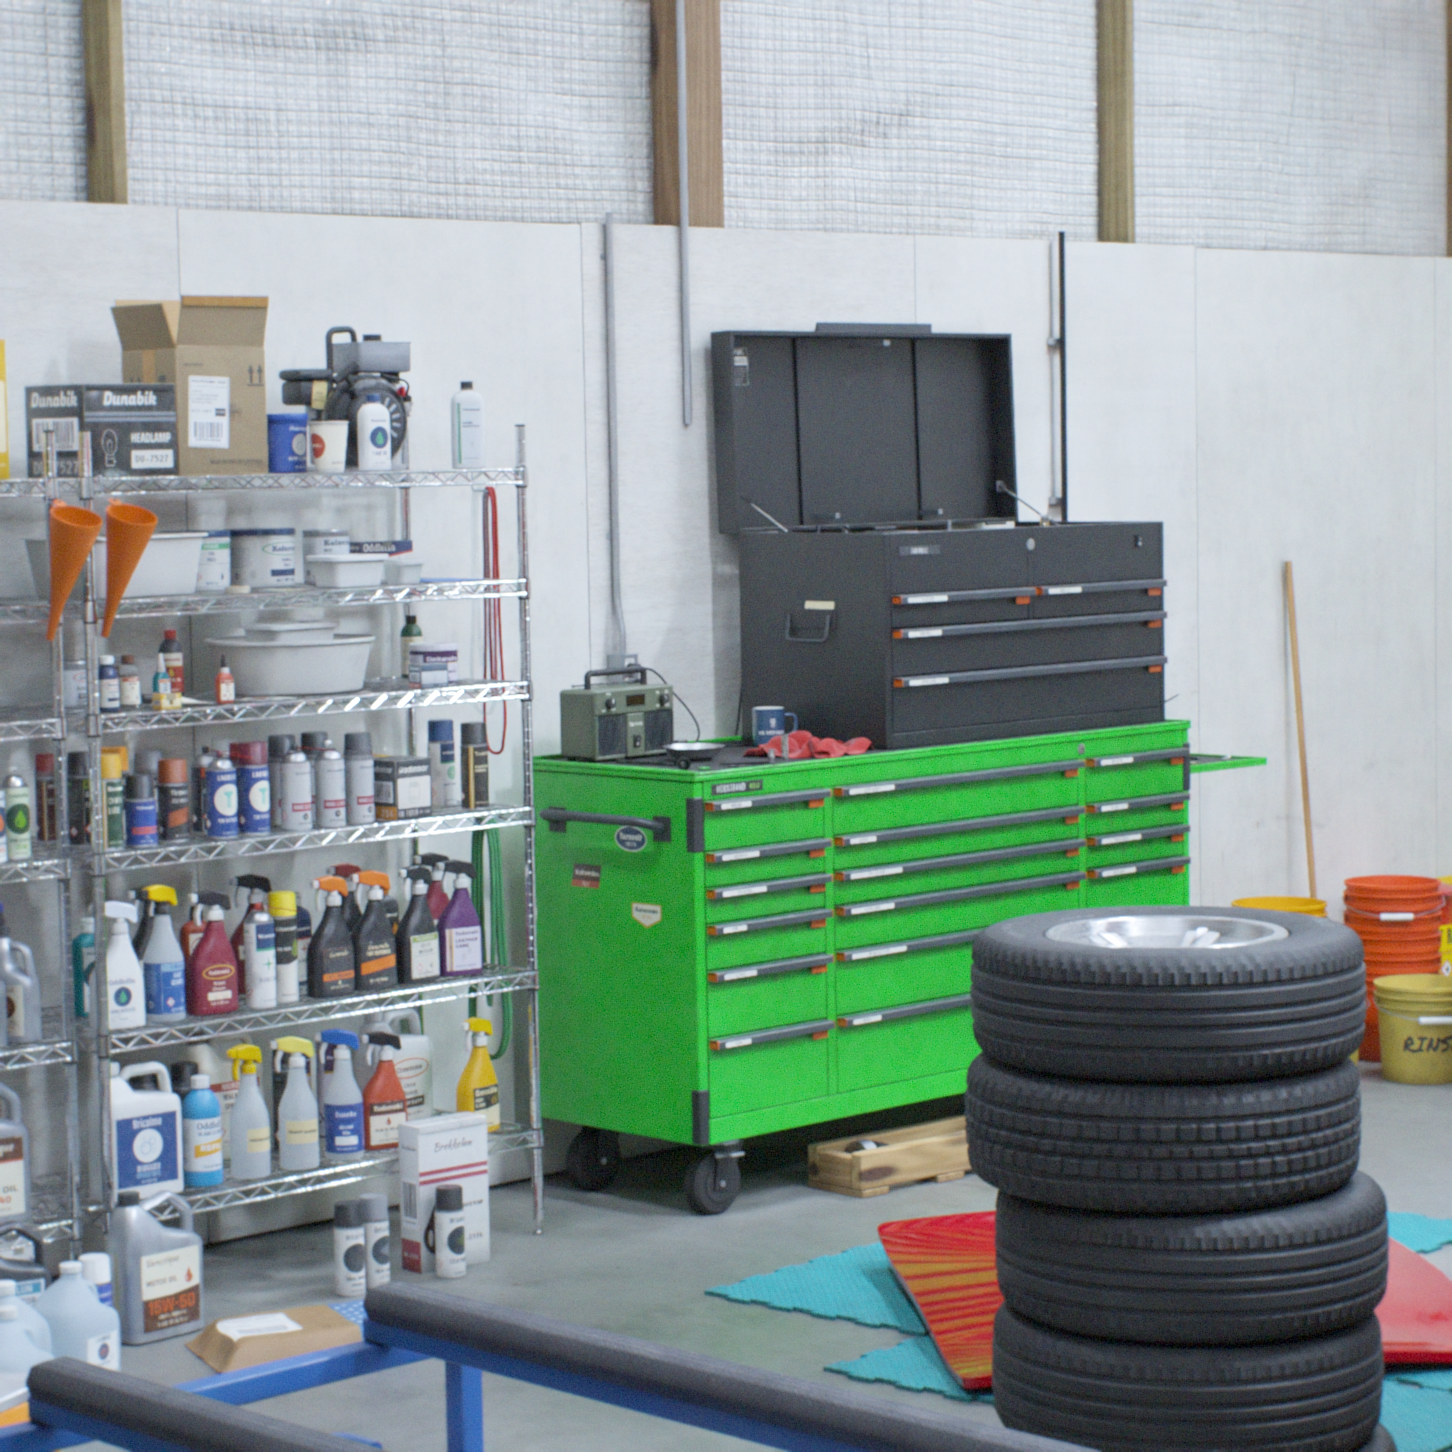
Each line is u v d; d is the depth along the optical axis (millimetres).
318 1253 8210
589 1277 7920
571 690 8704
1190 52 10783
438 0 8732
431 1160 7981
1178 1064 5527
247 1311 7668
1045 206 10329
